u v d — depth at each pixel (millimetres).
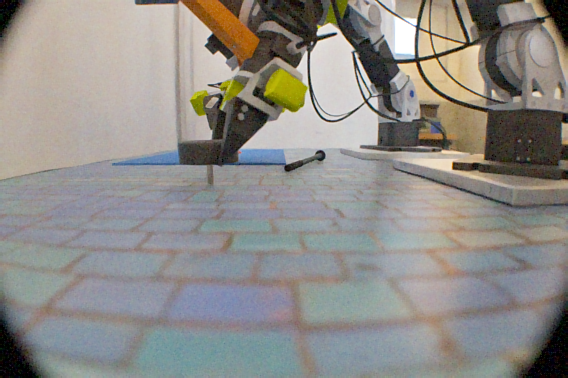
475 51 4336
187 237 134
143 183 285
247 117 239
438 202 202
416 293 84
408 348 61
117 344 61
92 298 80
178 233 139
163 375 53
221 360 59
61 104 422
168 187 263
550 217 156
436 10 4625
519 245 117
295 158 592
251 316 75
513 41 250
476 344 60
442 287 87
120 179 311
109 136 579
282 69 215
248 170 390
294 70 216
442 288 86
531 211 171
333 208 187
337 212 178
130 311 75
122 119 618
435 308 76
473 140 4535
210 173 277
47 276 90
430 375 52
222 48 409
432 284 89
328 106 1022
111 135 586
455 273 96
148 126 741
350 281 93
